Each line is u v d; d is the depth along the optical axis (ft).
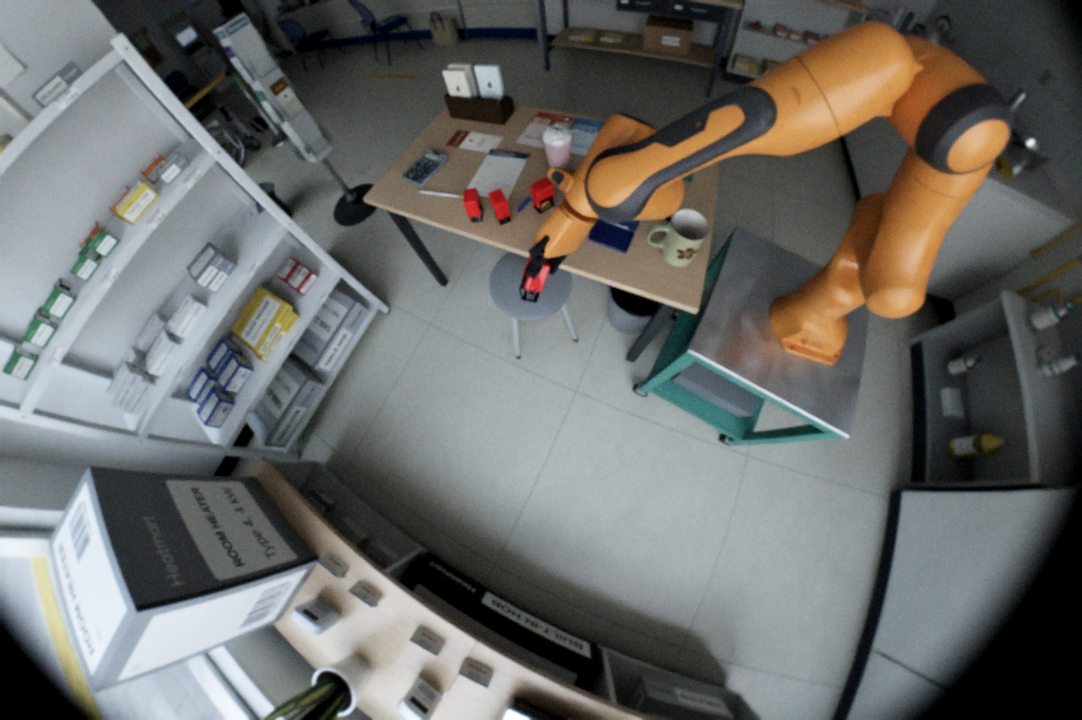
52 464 1.788
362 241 6.669
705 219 2.312
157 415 2.297
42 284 1.769
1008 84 2.250
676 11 6.200
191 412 3.555
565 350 4.742
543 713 1.440
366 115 9.786
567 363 4.628
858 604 1.926
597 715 1.427
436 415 4.498
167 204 2.139
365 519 3.549
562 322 4.994
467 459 4.089
